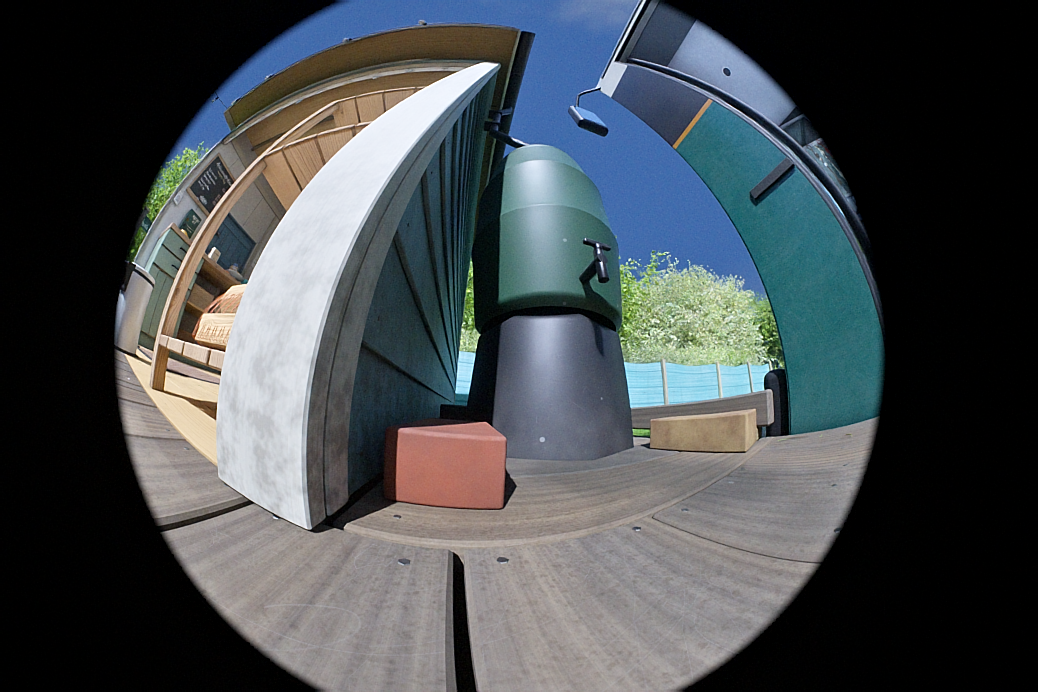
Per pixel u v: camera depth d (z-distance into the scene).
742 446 0.187
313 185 0.121
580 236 0.451
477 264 0.580
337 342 0.116
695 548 0.058
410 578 0.061
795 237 0.130
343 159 0.135
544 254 0.445
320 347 0.097
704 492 0.122
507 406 0.400
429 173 0.245
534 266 0.447
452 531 0.113
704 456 0.233
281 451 0.074
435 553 0.086
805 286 0.134
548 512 0.148
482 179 1.863
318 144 0.236
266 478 0.066
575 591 0.056
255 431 0.072
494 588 0.062
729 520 0.066
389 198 0.146
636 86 0.416
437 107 0.194
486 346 0.531
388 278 0.209
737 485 0.106
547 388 0.396
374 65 0.503
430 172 0.250
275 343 0.088
